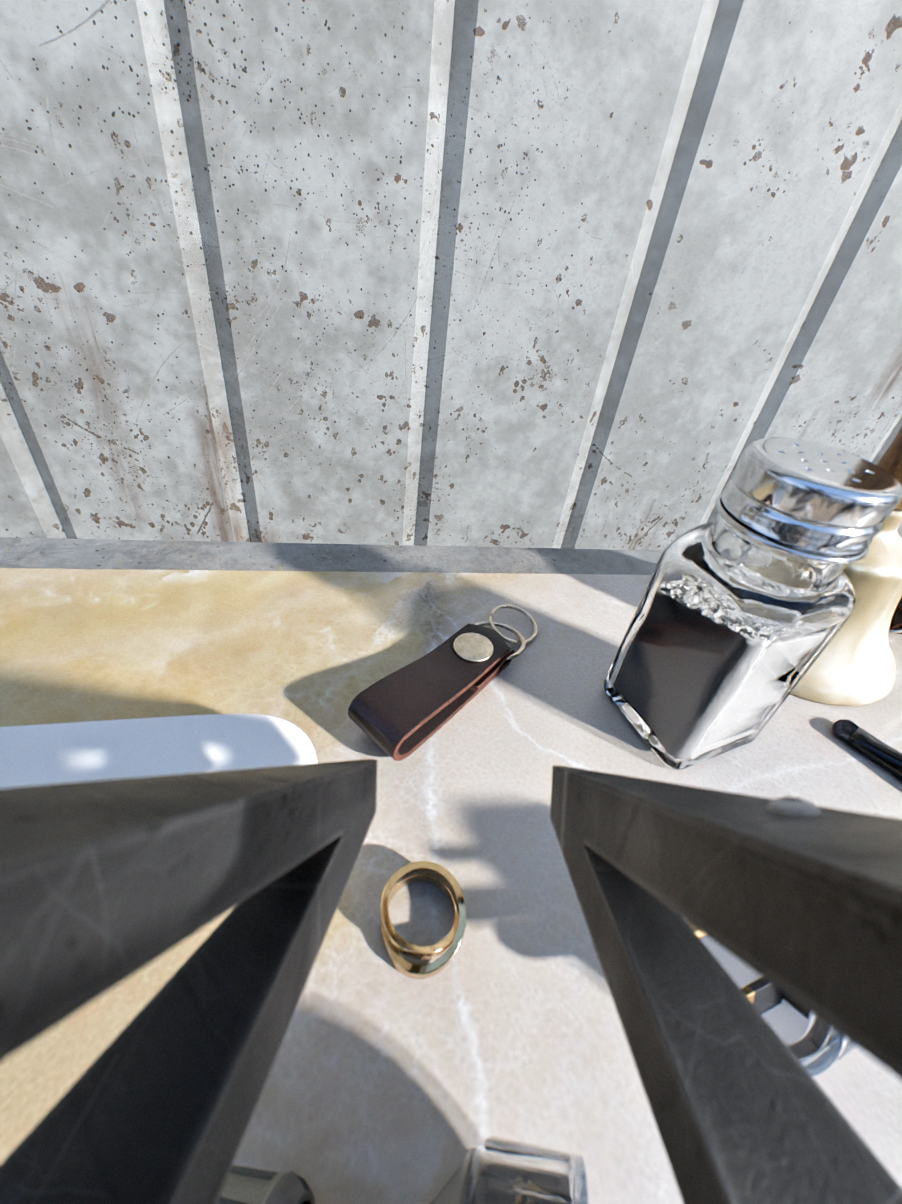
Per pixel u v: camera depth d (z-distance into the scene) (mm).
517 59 437
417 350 576
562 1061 108
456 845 142
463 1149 97
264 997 53
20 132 423
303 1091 100
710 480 739
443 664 179
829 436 720
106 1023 105
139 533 668
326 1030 108
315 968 116
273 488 654
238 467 639
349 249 506
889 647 221
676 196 518
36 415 561
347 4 404
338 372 577
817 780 173
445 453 656
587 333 587
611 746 175
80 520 645
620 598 243
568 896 135
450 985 117
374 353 570
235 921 61
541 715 182
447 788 155
